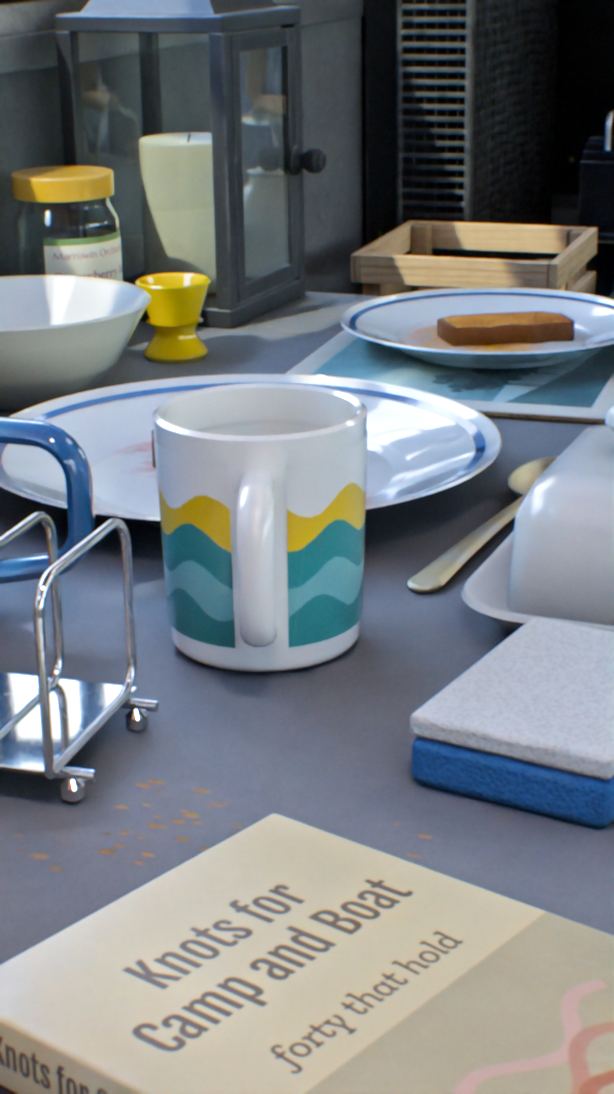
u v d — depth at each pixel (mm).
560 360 1114
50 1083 421
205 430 712
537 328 1148
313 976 444
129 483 893
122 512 823
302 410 715
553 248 1839
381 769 602
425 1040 417
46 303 1134
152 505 859
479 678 608
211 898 481
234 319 1257
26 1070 426
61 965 450
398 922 469
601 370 1106
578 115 2548
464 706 587
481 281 1668
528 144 2155
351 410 692
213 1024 424
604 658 623
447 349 1139
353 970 447
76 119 1255
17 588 771
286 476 648
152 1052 413
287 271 1331
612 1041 416
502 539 823
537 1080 402
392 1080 402
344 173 1879
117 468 918
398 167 1909
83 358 1027
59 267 1168
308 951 455
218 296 1252
